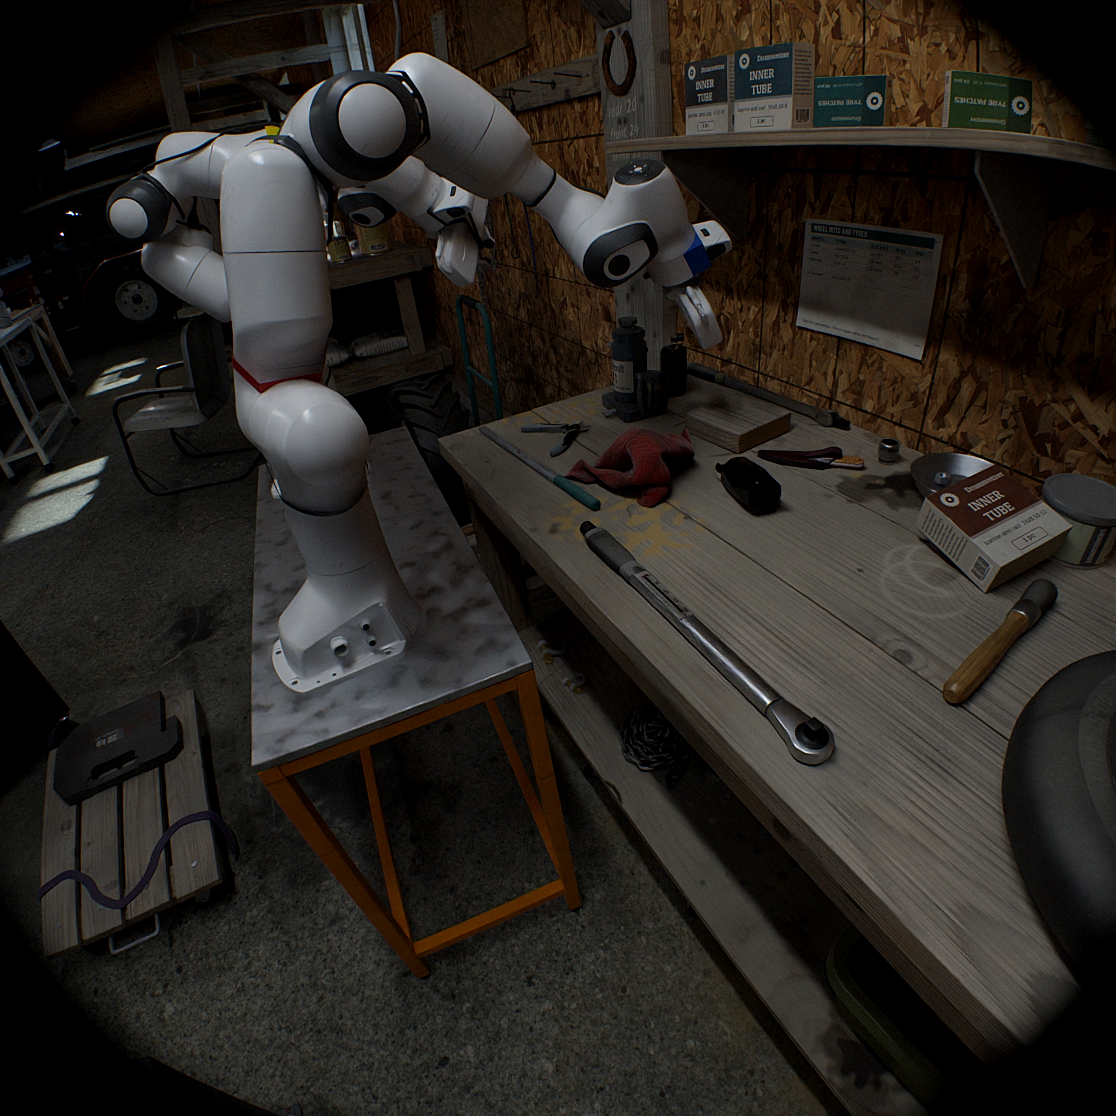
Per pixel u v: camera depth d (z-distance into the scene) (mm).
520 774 1410
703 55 1069
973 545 681
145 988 1143
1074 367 733
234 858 1417
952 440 947
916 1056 598
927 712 565
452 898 1305
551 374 2248
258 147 533
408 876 1356
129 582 2522
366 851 1416
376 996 1138
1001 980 363
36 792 1604
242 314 590
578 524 909
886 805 493
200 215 2417
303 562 1053
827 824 487
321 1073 1015
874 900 438
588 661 1413
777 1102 918
